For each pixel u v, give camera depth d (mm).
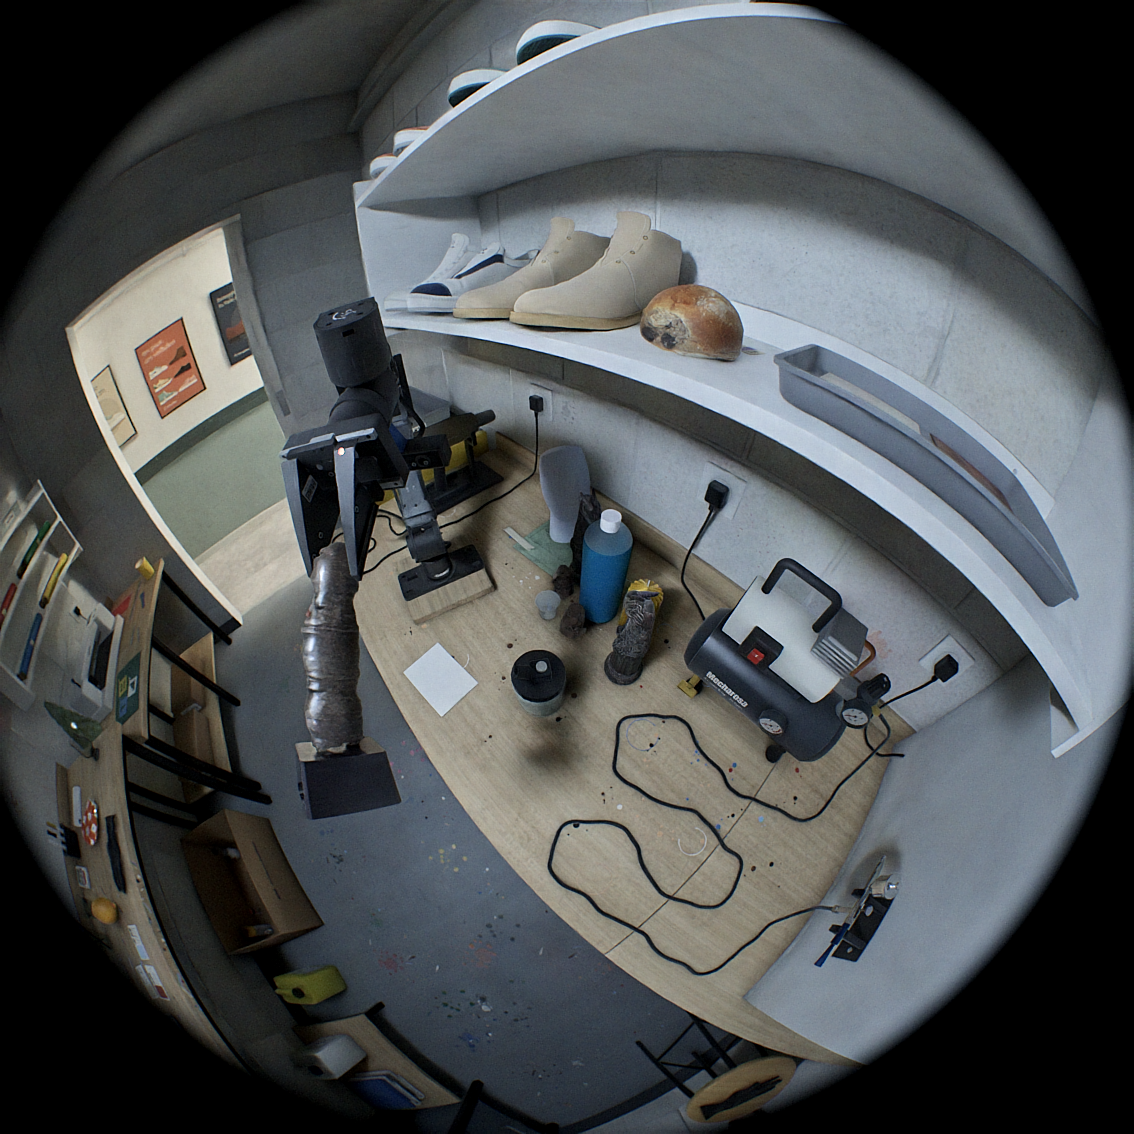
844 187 135
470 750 490
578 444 813
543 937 720
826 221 188
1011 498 120
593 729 512
